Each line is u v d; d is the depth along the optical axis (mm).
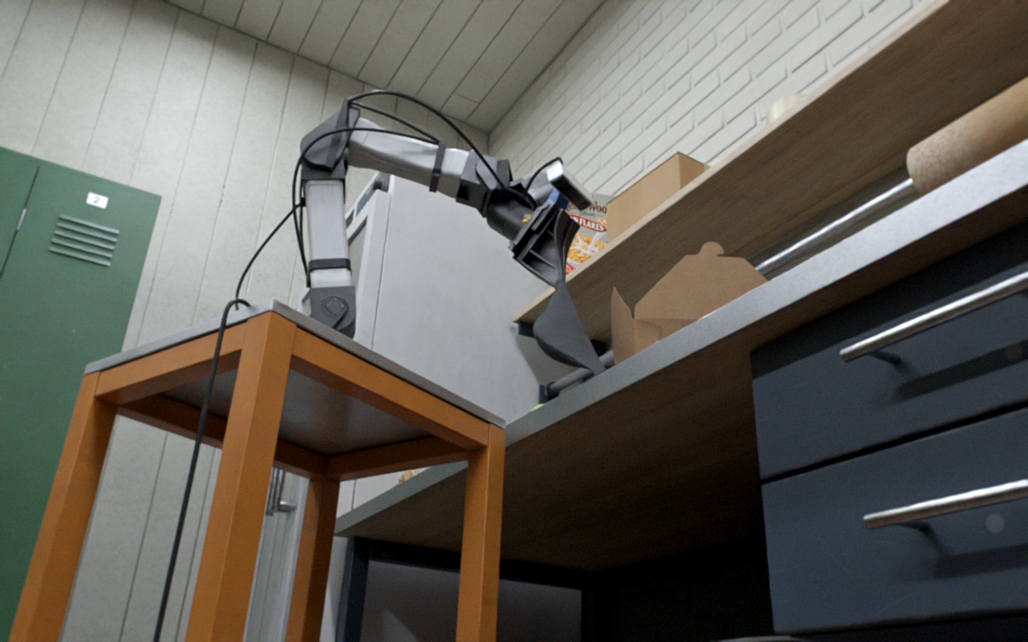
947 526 630
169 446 2461
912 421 679
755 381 847
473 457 1155
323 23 3055
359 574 1762
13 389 1945
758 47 2079
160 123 2816
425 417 1051
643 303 1046
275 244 2870
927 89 1400
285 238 2897
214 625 744
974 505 573
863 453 725
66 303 2072
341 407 1132
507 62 3190
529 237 1242
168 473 2433
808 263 764
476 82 3295
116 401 1046
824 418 758
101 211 2198
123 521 2329
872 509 691
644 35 2600
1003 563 587
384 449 1265
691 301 1043
